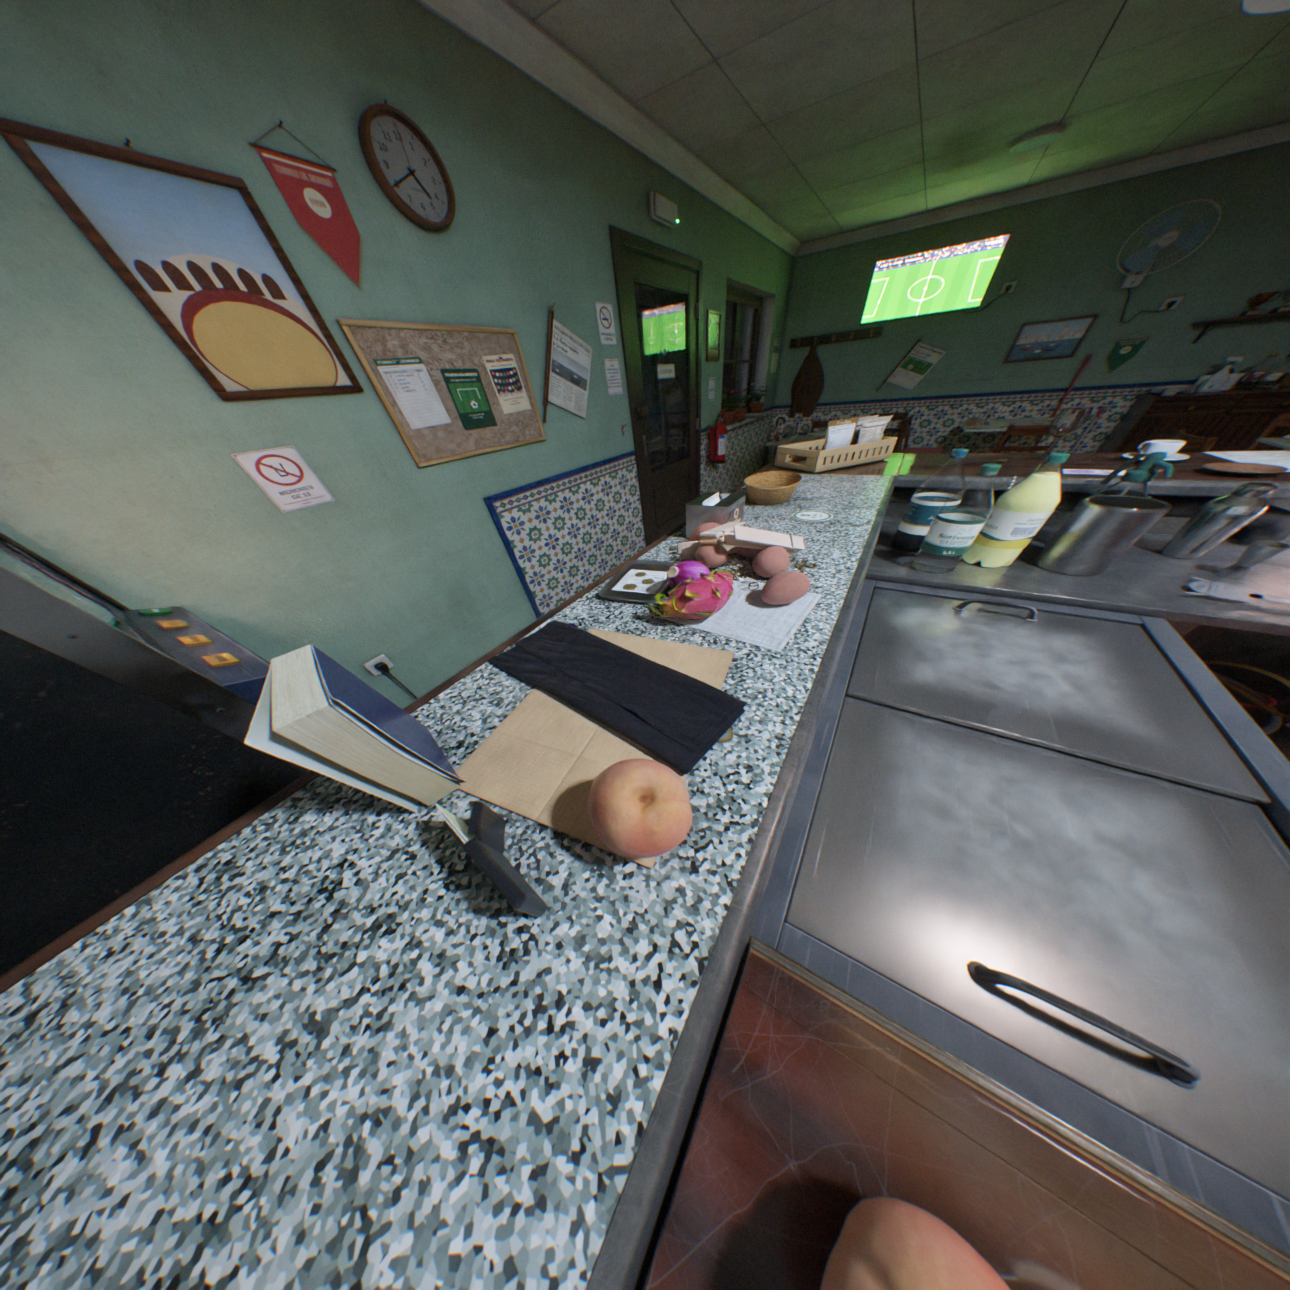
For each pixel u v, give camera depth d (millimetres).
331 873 293
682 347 2546
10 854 454
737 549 708
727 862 275
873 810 492
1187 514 935
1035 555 971
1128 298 2877
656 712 398
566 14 1143
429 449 1368
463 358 1363
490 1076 198
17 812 448
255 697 621
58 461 774
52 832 476
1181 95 1855
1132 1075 298
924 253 3156
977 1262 128
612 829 247
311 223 954
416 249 1153
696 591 510
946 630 775
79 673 453
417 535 1445
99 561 856
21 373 713
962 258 3082
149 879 302
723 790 323
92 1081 209
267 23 810
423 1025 217
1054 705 591
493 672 492
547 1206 165
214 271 854
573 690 433
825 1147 174
